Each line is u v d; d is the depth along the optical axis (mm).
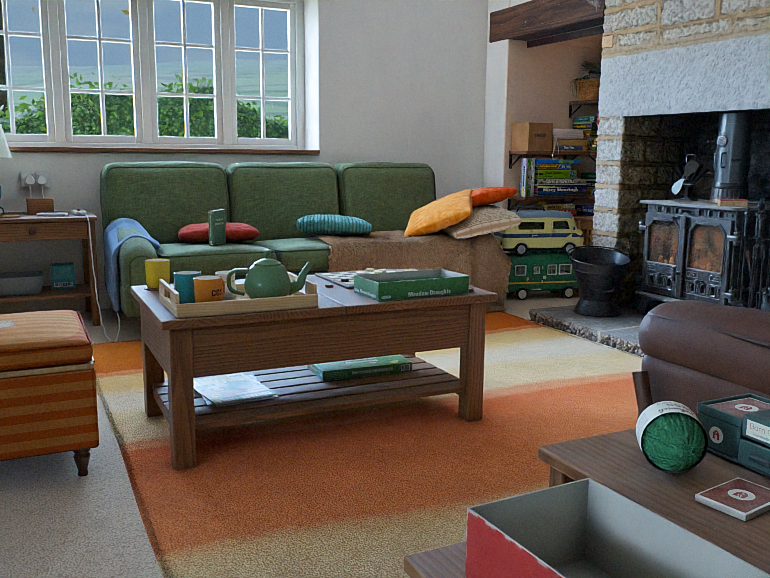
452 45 5247
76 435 2130
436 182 5359
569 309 4327
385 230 4889
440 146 5328
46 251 4345
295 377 2740
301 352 2334
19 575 1673
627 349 3626
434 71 5218
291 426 2577
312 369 2797
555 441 2467
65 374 2092
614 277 4086
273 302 2250
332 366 2749
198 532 1855
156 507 1984
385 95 5091
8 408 2043
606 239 4397
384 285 2410
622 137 4235
